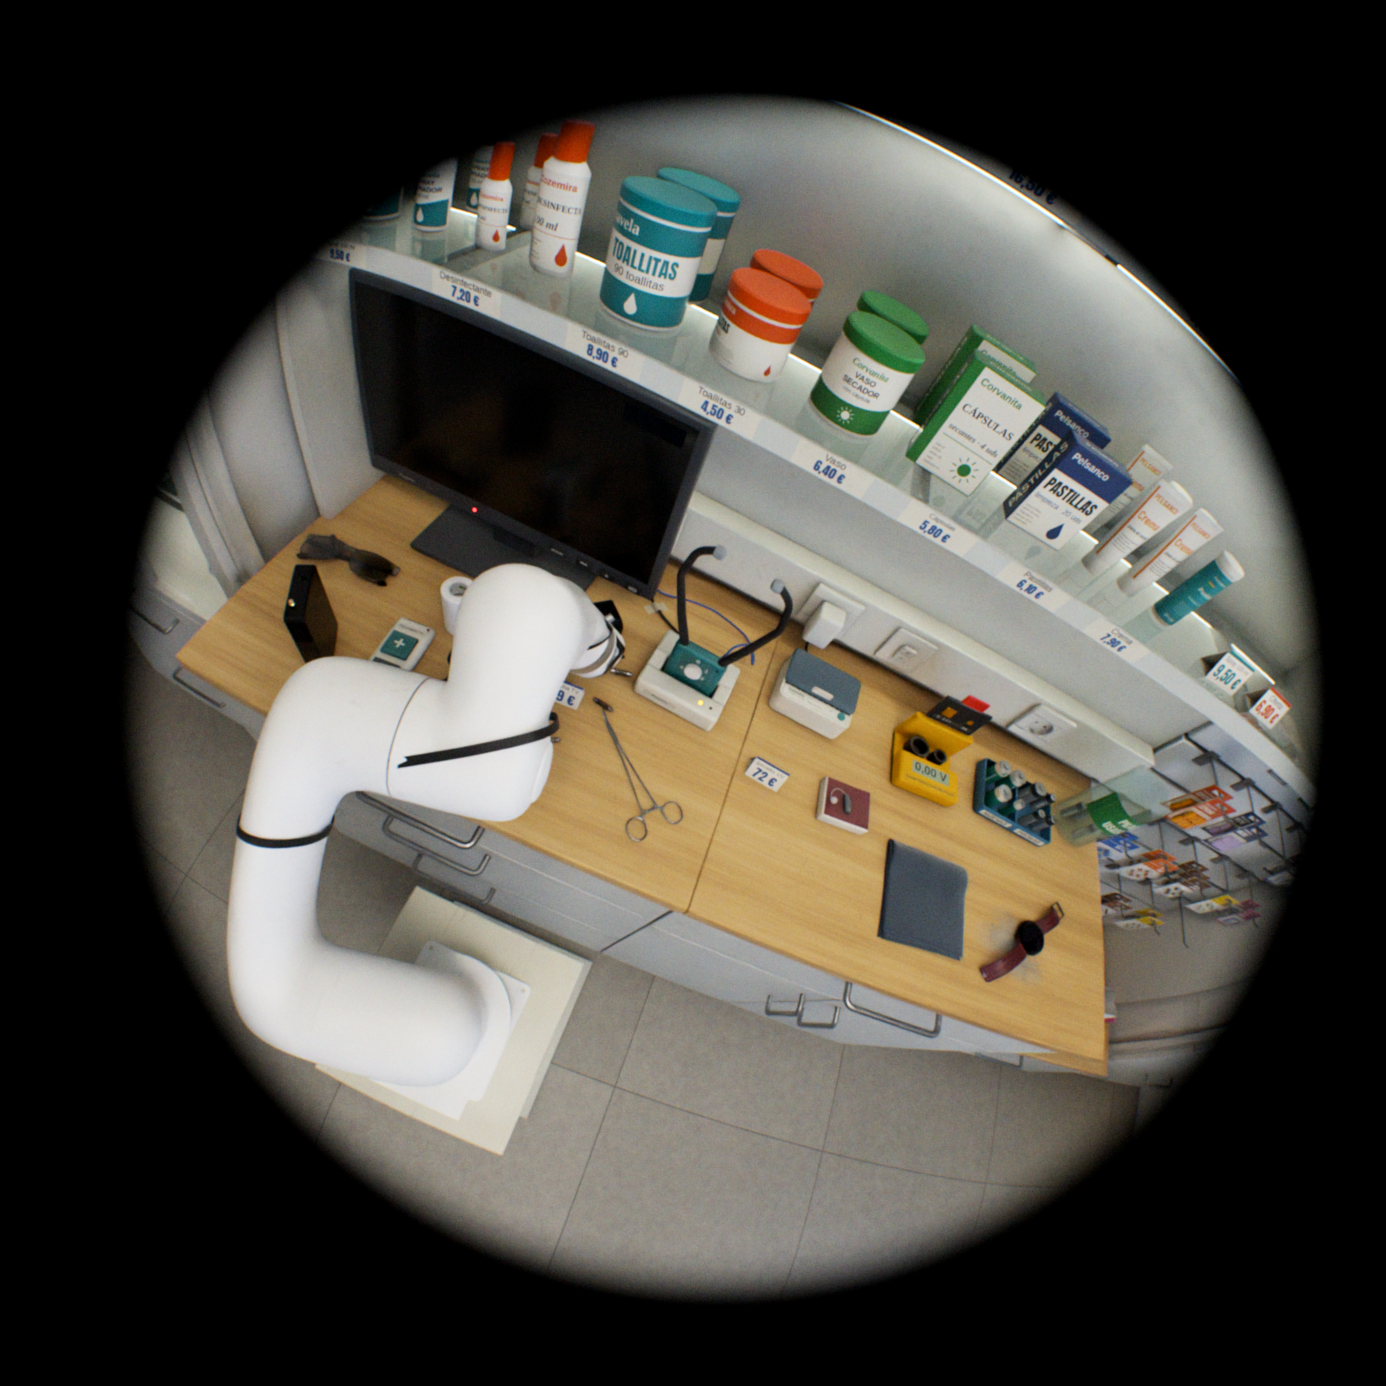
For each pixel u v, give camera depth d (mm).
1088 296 445
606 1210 1066
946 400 434
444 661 663
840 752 810
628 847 629
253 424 538
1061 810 906
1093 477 439
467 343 514
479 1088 452
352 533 705
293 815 286
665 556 672
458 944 570
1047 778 947
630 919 827
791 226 485
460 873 1015
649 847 638
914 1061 1482
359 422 663
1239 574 447
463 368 539
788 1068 1366
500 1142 487
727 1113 1262
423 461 661
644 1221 1077
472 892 1170
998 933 745
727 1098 1281
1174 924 1254
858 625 825
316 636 548
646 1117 1201
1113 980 1348
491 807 310
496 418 579
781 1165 1234
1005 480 567
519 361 516
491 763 301
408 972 334
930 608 810
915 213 443
